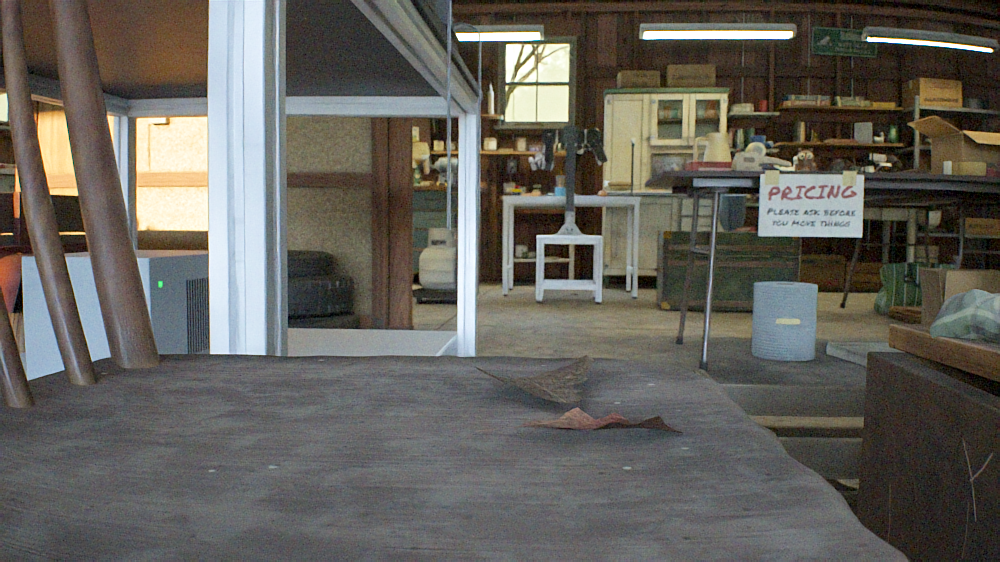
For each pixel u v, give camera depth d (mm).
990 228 6240
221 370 441
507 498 242
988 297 484
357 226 3342
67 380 391
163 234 3420
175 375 427
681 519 221
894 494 500
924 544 444
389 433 318
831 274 6286
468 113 1987
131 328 443
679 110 6785
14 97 394
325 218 3352
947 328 503
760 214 2643
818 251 6863
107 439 298
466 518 225
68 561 178
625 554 199
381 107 2002
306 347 1772
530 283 6880
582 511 231
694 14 6822
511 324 3984
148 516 219
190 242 3411
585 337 3546
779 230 2641
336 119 3320
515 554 200
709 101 6592
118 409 348
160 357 468
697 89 6453
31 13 1106
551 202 5484
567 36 6839
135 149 2089
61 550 185
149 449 289
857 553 188
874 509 535
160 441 300
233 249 609
